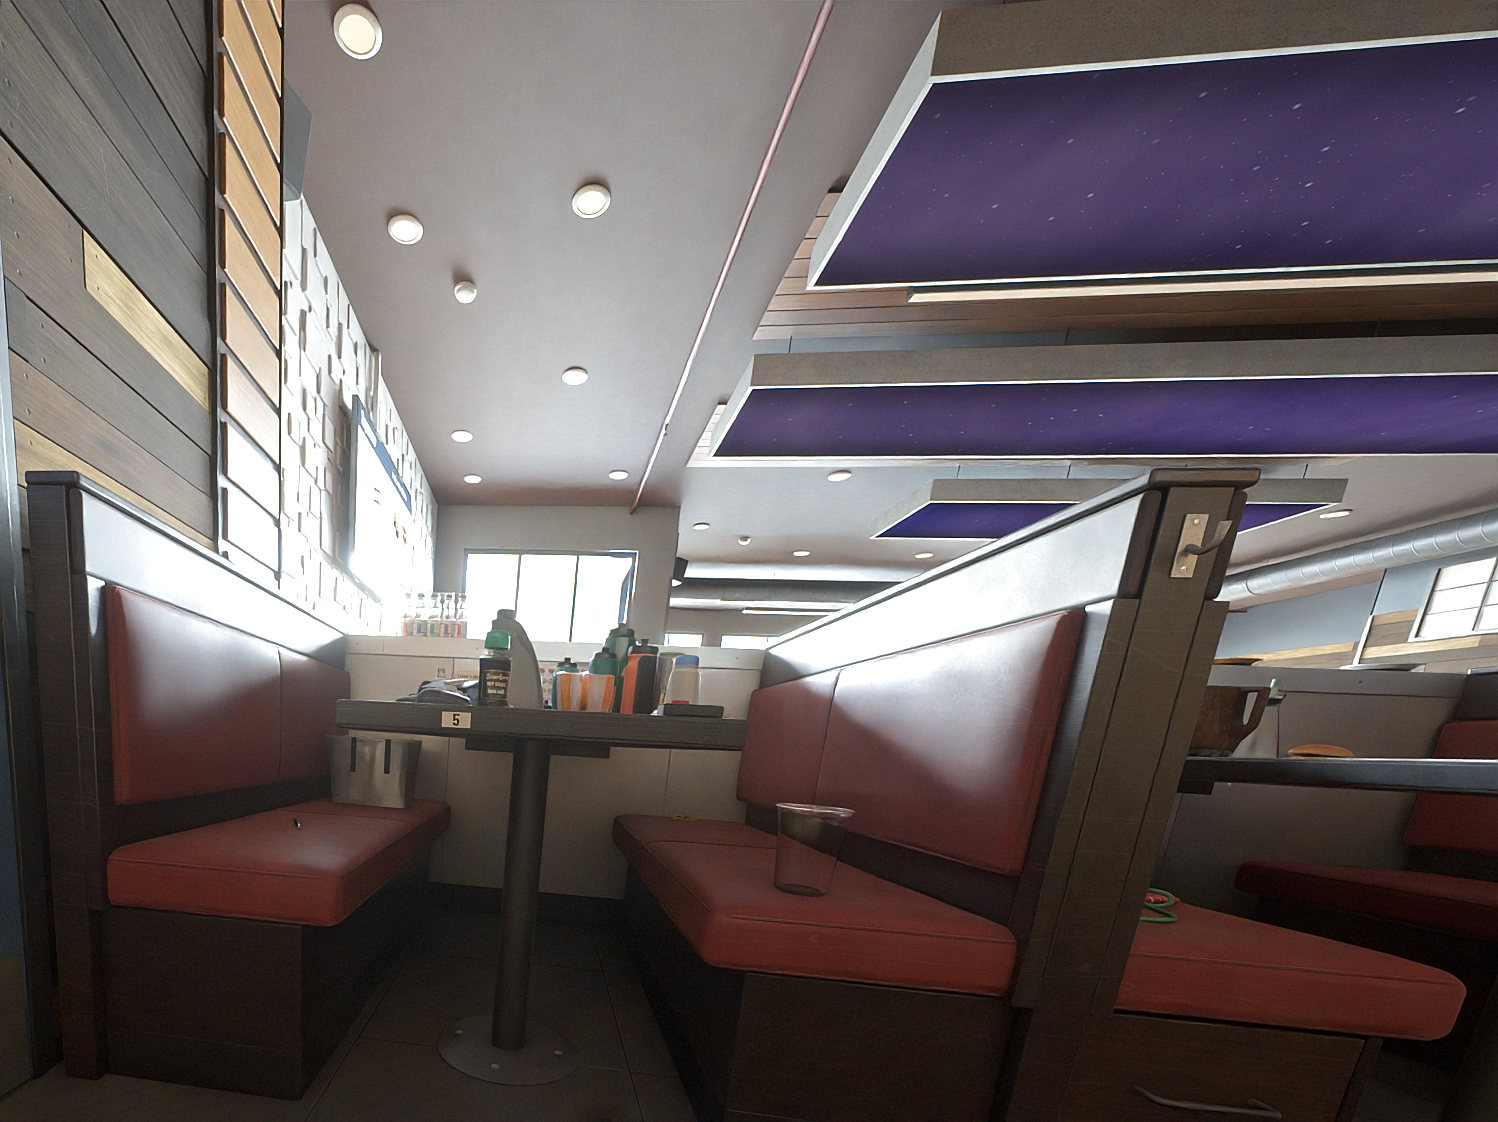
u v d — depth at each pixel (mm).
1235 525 766
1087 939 874
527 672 1348
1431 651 5485
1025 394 3330
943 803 1051
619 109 2258
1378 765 1017
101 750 1067
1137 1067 922
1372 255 2344
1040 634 885
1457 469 4390
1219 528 735
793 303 3146
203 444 1539
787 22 1961
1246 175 2066
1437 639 5415
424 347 3700
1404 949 1653
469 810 2377
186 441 1474
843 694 1443
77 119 1086
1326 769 1084
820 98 2180
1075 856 857
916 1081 975
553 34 2032
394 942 1866
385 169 2552
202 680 1307
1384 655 5792
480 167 2518
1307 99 1827
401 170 2552
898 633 1301
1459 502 4878
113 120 1167
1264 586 6242
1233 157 2009
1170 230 2288
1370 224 2217
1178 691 806
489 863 2403
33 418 1045
